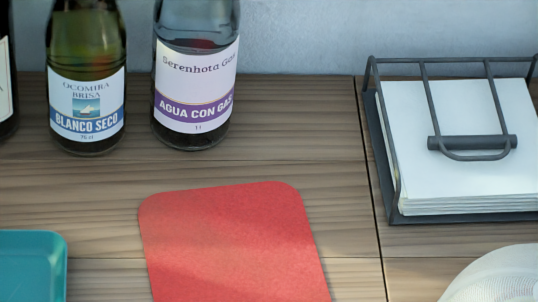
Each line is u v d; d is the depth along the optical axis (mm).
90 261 1321
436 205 1377
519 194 1382
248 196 1388
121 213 1362
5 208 1353
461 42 1499
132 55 1478
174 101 1367
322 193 1403
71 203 1365
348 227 1377
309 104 1483
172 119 1387
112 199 1373
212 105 1374
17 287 1290
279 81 1502
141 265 1323
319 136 1454
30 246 1317
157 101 1385
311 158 1433
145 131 1436
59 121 1372
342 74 1522
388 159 1425
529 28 1491
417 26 1476
